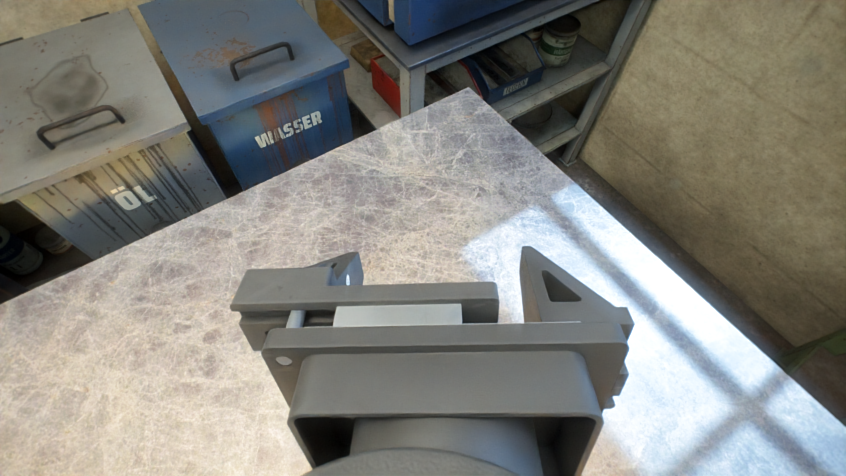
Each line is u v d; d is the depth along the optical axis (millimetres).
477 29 900
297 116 938
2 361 560
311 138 1009
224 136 872
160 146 809
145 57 887
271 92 844
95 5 1022
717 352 571
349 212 689
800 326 1288
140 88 836
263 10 979
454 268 636
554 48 1282
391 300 135
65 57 886
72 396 538
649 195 1538
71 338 577
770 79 1058
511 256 647
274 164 1004
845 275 1119
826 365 1142
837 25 909
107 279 624
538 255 182
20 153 745
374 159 749
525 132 1572
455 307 133
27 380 548
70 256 1242
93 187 794
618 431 519
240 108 831
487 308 135
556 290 174
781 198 1165
